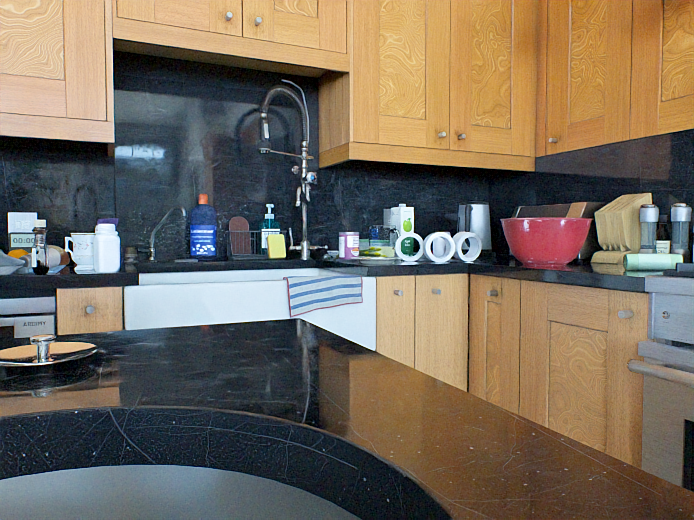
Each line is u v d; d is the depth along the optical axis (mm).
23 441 291
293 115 2202
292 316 1540
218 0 1742
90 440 301
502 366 1698
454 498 198
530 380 1585
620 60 1959
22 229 1800
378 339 1704
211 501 304
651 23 1845
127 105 1931
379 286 1698
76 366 394
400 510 222
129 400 315
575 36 2154
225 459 298
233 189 2108
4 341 487
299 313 1547
